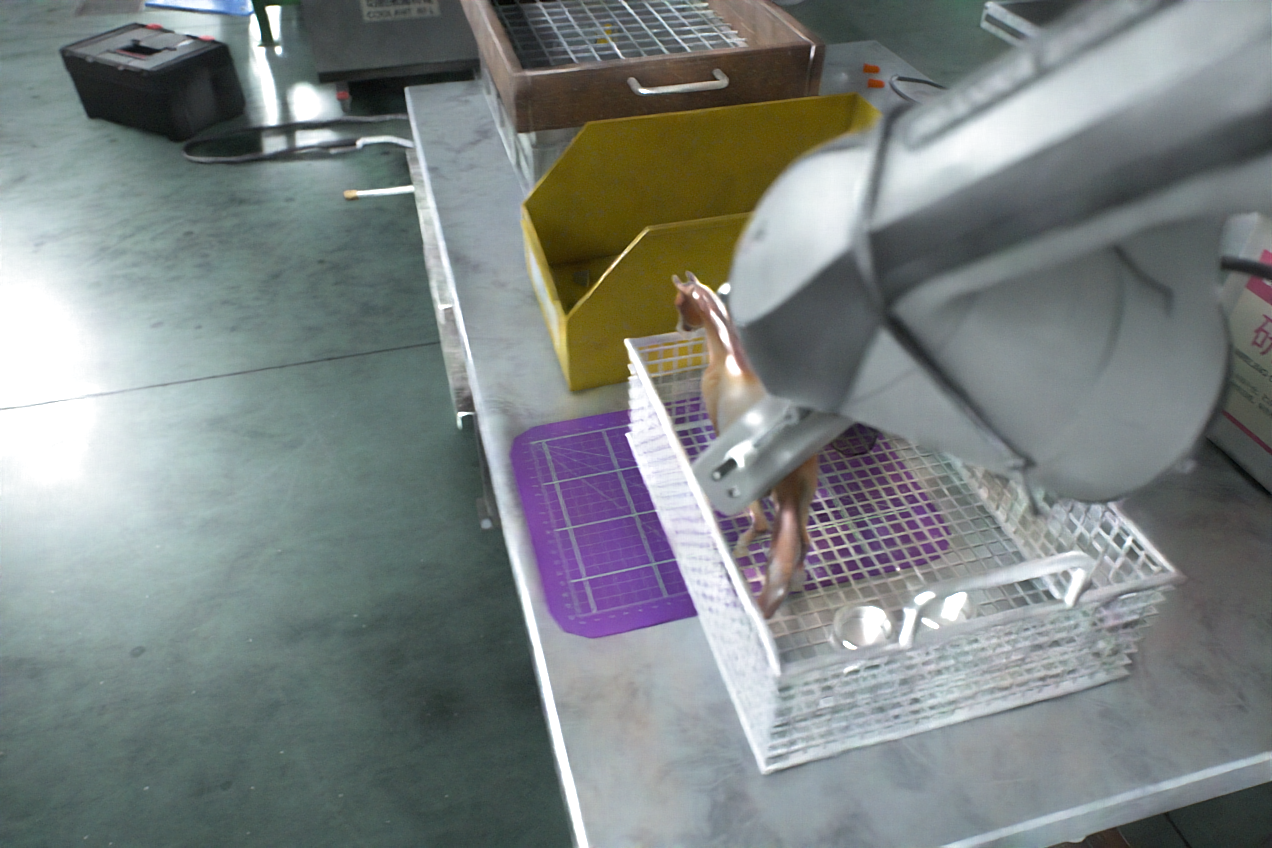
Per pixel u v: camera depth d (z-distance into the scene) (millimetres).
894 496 710
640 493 713
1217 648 609
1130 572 658
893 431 342
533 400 804
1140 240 322
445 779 1440
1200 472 735
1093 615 531
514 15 1253
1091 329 308
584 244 963
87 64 3173
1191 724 567
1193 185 200
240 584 1733
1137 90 203
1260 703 579
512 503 709
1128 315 311
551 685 587
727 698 580
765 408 463
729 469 444
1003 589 639
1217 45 189
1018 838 526
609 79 926
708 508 567
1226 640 614
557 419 784
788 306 304
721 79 927
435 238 1116
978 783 538
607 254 978
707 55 939
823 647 609
